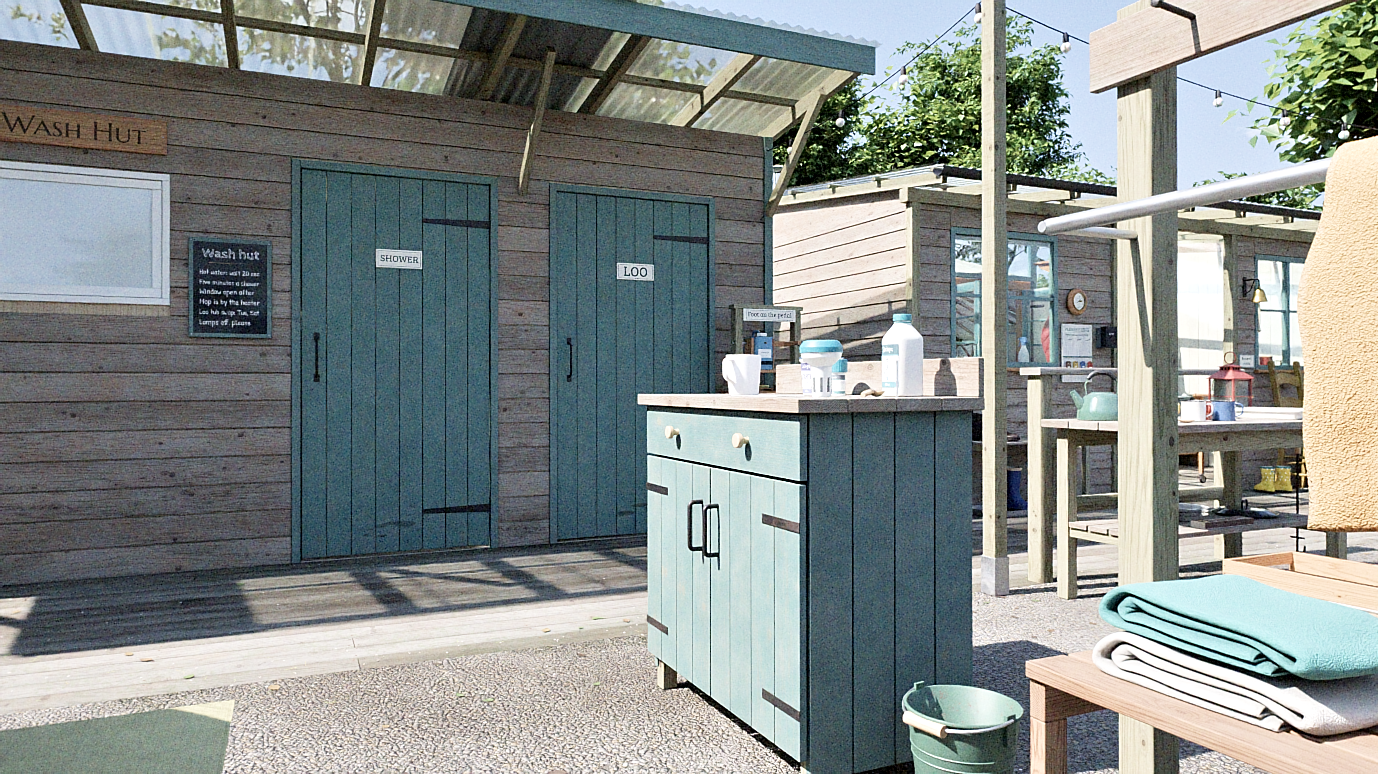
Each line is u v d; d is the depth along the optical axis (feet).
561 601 11.963
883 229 20.728
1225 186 3.898
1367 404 3.359
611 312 16.865
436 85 16.294
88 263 13.486
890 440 6.346
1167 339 5.077
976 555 15.154
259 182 14.395
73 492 13.346
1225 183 3.902
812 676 6.072
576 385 16.577
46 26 13.668
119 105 13.605
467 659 9.450
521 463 16.136
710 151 17.751
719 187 17.799
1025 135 117.288
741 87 16.990
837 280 22.495
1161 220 5.060
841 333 22.312
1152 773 5.021
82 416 13.397
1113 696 4.130
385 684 8.666
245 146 14.312
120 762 2.999
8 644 10.015
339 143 14.891
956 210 20.304
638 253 17.093
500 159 15.999
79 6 12.753
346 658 9.488
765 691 6.458
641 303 17.114
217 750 3.097
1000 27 12.296
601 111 17.707
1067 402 21.660
